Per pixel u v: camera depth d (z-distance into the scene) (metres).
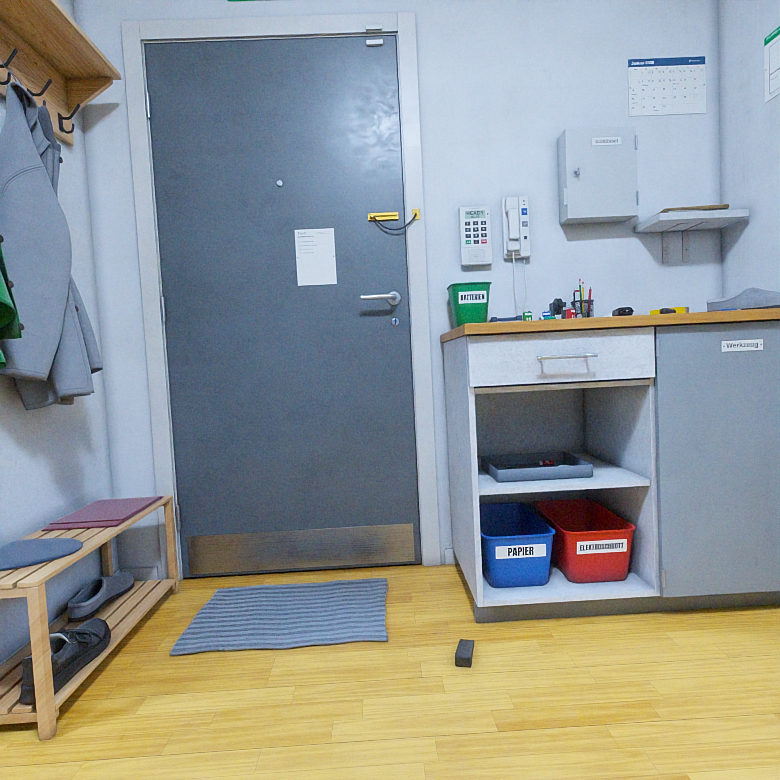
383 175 1.866
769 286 1.690
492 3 1.847
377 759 0.997
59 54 1.578
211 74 1.833
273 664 1.337
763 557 1.445
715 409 1.420
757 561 1.445
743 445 1.427
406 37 1.833
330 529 1.922
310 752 1.024
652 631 1.403
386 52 1.845
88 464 1.748
